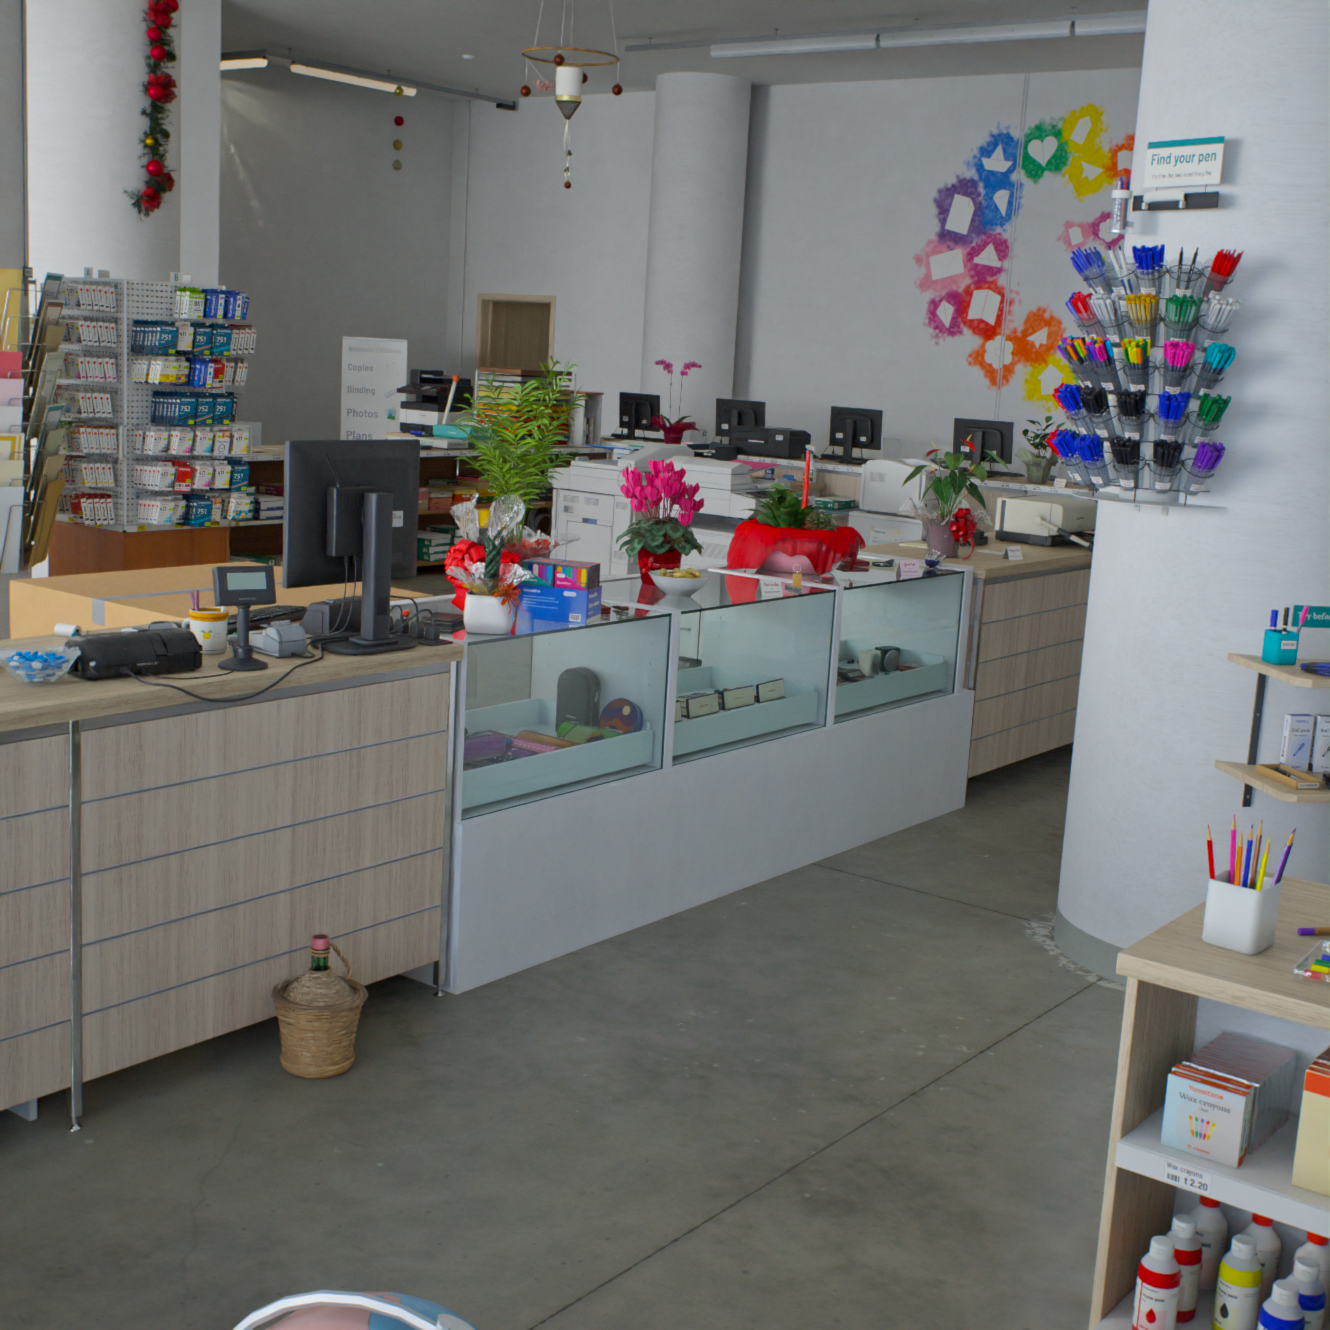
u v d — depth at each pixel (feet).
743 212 55.155
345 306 60.364
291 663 13.553
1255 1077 7.997
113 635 12.692
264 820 13.380
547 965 16.214
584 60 52.012
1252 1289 8.036
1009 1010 15.747
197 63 44.863
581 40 48.540
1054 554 24.432
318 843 13.866
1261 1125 8.039
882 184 52.908
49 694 11.985
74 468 23.748
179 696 12.501
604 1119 13.083
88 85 27.929
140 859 12.505
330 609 14.676
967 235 51.406
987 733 23.188
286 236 57.873
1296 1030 8.396
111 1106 12.834
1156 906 16.275
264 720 13.225
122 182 28.437
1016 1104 13.761
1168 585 15.878
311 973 13.521
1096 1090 14.114
